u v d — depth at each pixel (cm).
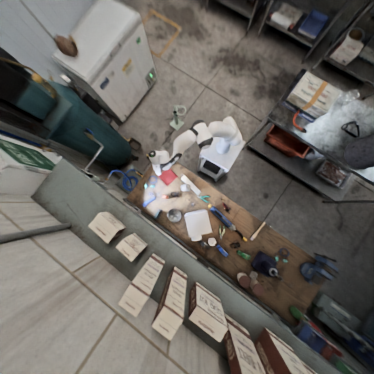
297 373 37.6
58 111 93.9
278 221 214.7
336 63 207.6
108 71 166.8
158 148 234.1
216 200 135.1
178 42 249.0
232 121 103.2
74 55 151.9
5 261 33.9
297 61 235.1
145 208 137.8
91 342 31.0
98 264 50.5
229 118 103.8
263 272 121.8
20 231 40.0
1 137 59.8
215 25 248.3
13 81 73.4
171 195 136.1
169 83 243.1
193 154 230.3
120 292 46.3
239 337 43.5
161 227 129.2
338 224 210.1
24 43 144.8
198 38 247.7
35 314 29.2
